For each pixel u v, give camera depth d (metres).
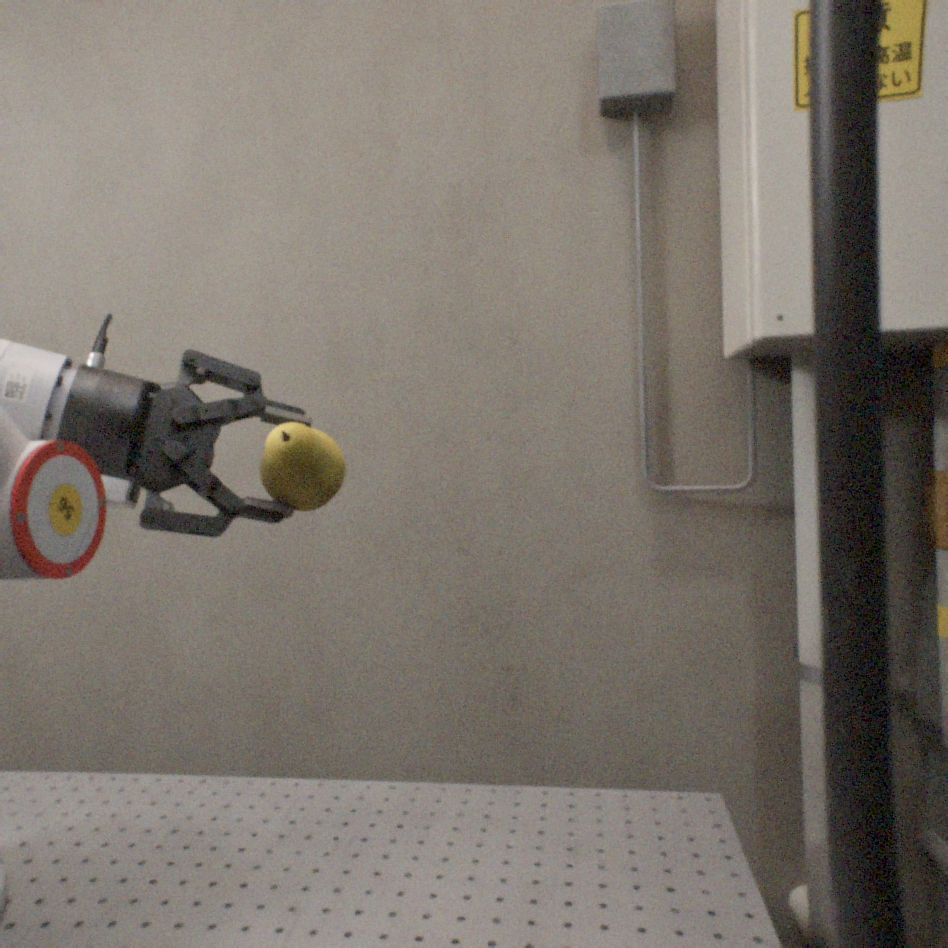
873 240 0.216
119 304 0.941
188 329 0.929
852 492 0.217
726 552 0.843
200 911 0.567
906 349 0.779
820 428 0.224
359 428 0.901
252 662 0.928
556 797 0.726
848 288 0.216
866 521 0.216
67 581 0.961
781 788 0.841
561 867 0.607
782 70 0.661
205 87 0.917
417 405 0.889
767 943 0.512
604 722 0.867
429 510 0.891
